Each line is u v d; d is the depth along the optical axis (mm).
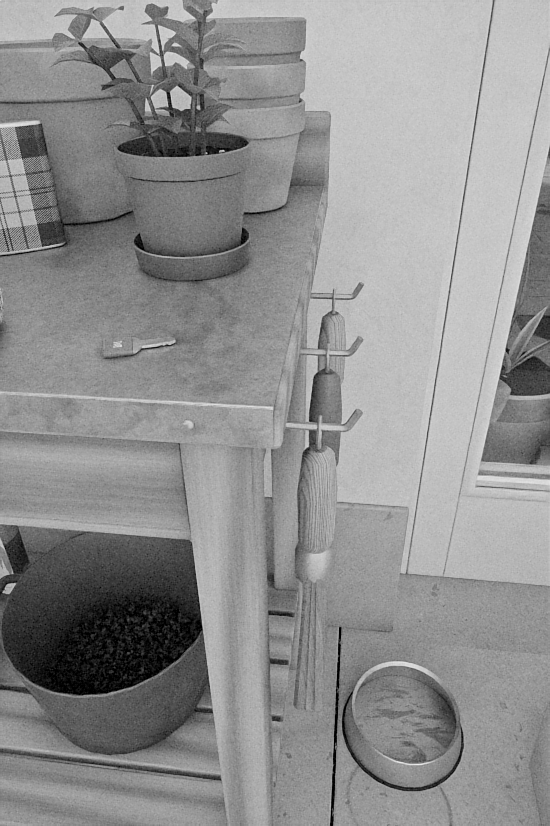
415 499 1193
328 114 657
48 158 497
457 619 1213
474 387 1041
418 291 814
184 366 354
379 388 904
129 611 935
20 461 417
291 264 488
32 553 1082
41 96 497
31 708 843
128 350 364
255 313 412
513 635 1181
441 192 742
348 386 909
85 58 390
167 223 439
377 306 834
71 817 729
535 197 857
